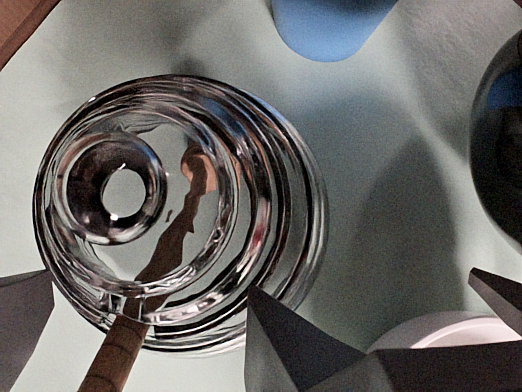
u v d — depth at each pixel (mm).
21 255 214
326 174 215
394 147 216
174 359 207
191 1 226
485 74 161
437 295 206
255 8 225
